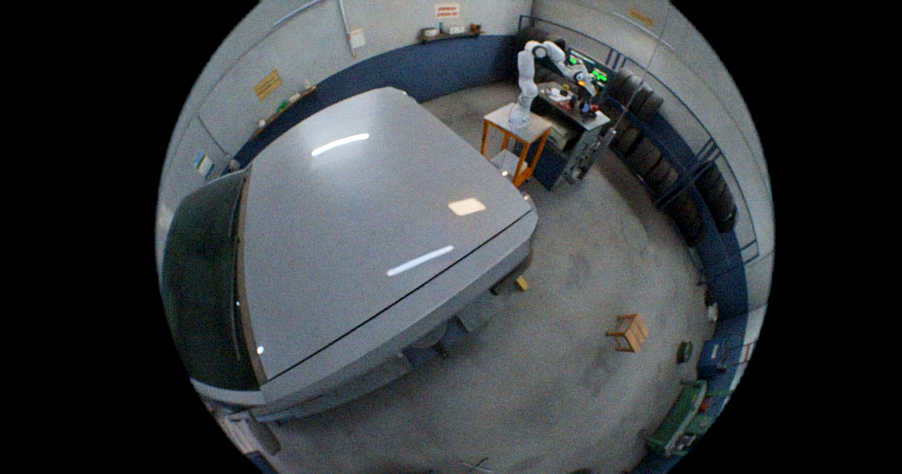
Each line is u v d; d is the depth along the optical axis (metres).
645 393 1.096
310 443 0.786
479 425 1.211
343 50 1.330
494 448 1.076
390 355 0.518
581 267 1.818
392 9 1.130
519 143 2.101
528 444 1.072
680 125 1.245
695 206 1.461
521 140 1.339
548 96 1.392
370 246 0.523
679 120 1.212
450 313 0.568
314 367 0.351
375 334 0.431
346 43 1.263
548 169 1.964
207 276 0.461
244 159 1.303
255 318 0.347
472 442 1.119
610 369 1.351
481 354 1.512
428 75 2.505
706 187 1.028
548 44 0.736
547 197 2.145
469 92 3.117
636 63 1.192
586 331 1.554
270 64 0.699
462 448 1.083
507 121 1.386
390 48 1.720
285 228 0.496
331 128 0.772
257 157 0.711
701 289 1.548
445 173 0.696
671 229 2.027
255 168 0.643
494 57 2.748
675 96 0.970
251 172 0.672
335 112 0.870
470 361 1.486
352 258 0.499
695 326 1.304
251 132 1.162
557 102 1.355
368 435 1.068
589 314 1.621
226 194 0.601
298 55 0.929
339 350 0.392
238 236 0.425
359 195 0.592
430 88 2.766
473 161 0.758
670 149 1.682
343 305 0.442
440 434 1.158
